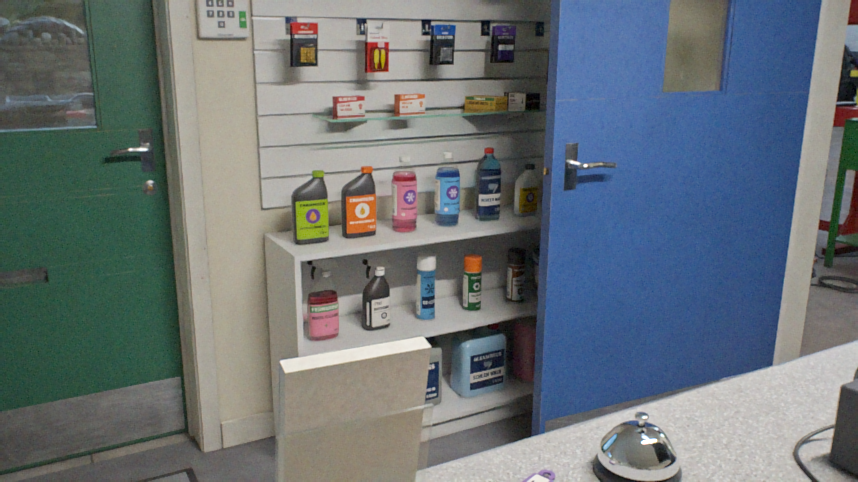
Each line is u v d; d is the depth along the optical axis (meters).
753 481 0.737
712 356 2.588
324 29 2.416
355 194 2.387
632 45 2.141
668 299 2.437
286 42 2.367
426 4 2.567
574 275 2.251
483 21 2.686
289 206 2.516
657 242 2.358
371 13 2.479
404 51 2.578
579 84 2.098
